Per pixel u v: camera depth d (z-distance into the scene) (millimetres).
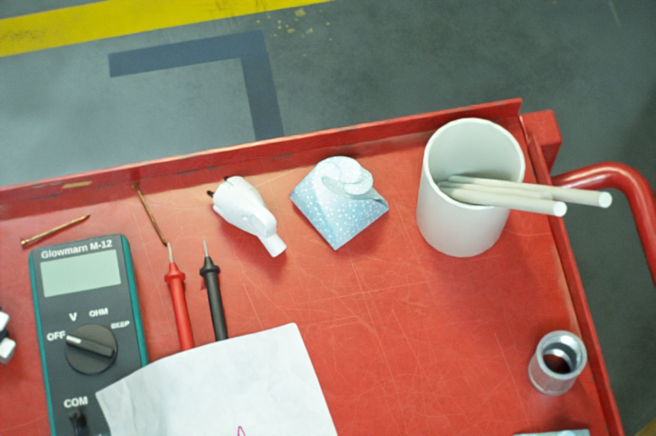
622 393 2044
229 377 1067
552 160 1213
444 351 1096
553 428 1071
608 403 1061
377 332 1101
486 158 1114
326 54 2278
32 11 2303
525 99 2252
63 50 2271
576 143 2220
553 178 1229
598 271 2127
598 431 1070
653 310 2102
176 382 1062
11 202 1141
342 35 2294
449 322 1106
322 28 2299
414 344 1098
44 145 2196
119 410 992
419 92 2252
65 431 1022
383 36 2296
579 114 2243
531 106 2247
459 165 1135
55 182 1125
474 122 1070
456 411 1075
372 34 2297
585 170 1223
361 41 2290
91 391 1036
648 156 2214
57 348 1049
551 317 1110
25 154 2189
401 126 1162
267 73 2260
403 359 1092
